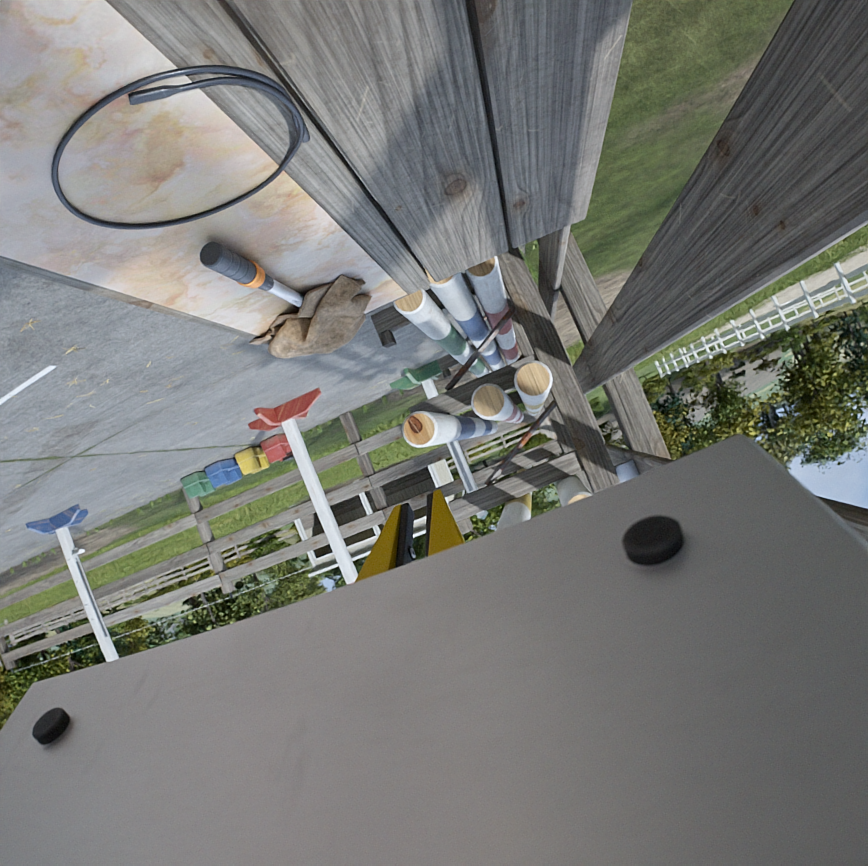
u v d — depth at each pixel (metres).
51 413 2.522
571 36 0.441
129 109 0.329
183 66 0.317
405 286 0.956
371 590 0.072
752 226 0.492
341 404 5.844
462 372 1.996
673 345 23.226
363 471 6.432
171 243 0.517
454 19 0.375
